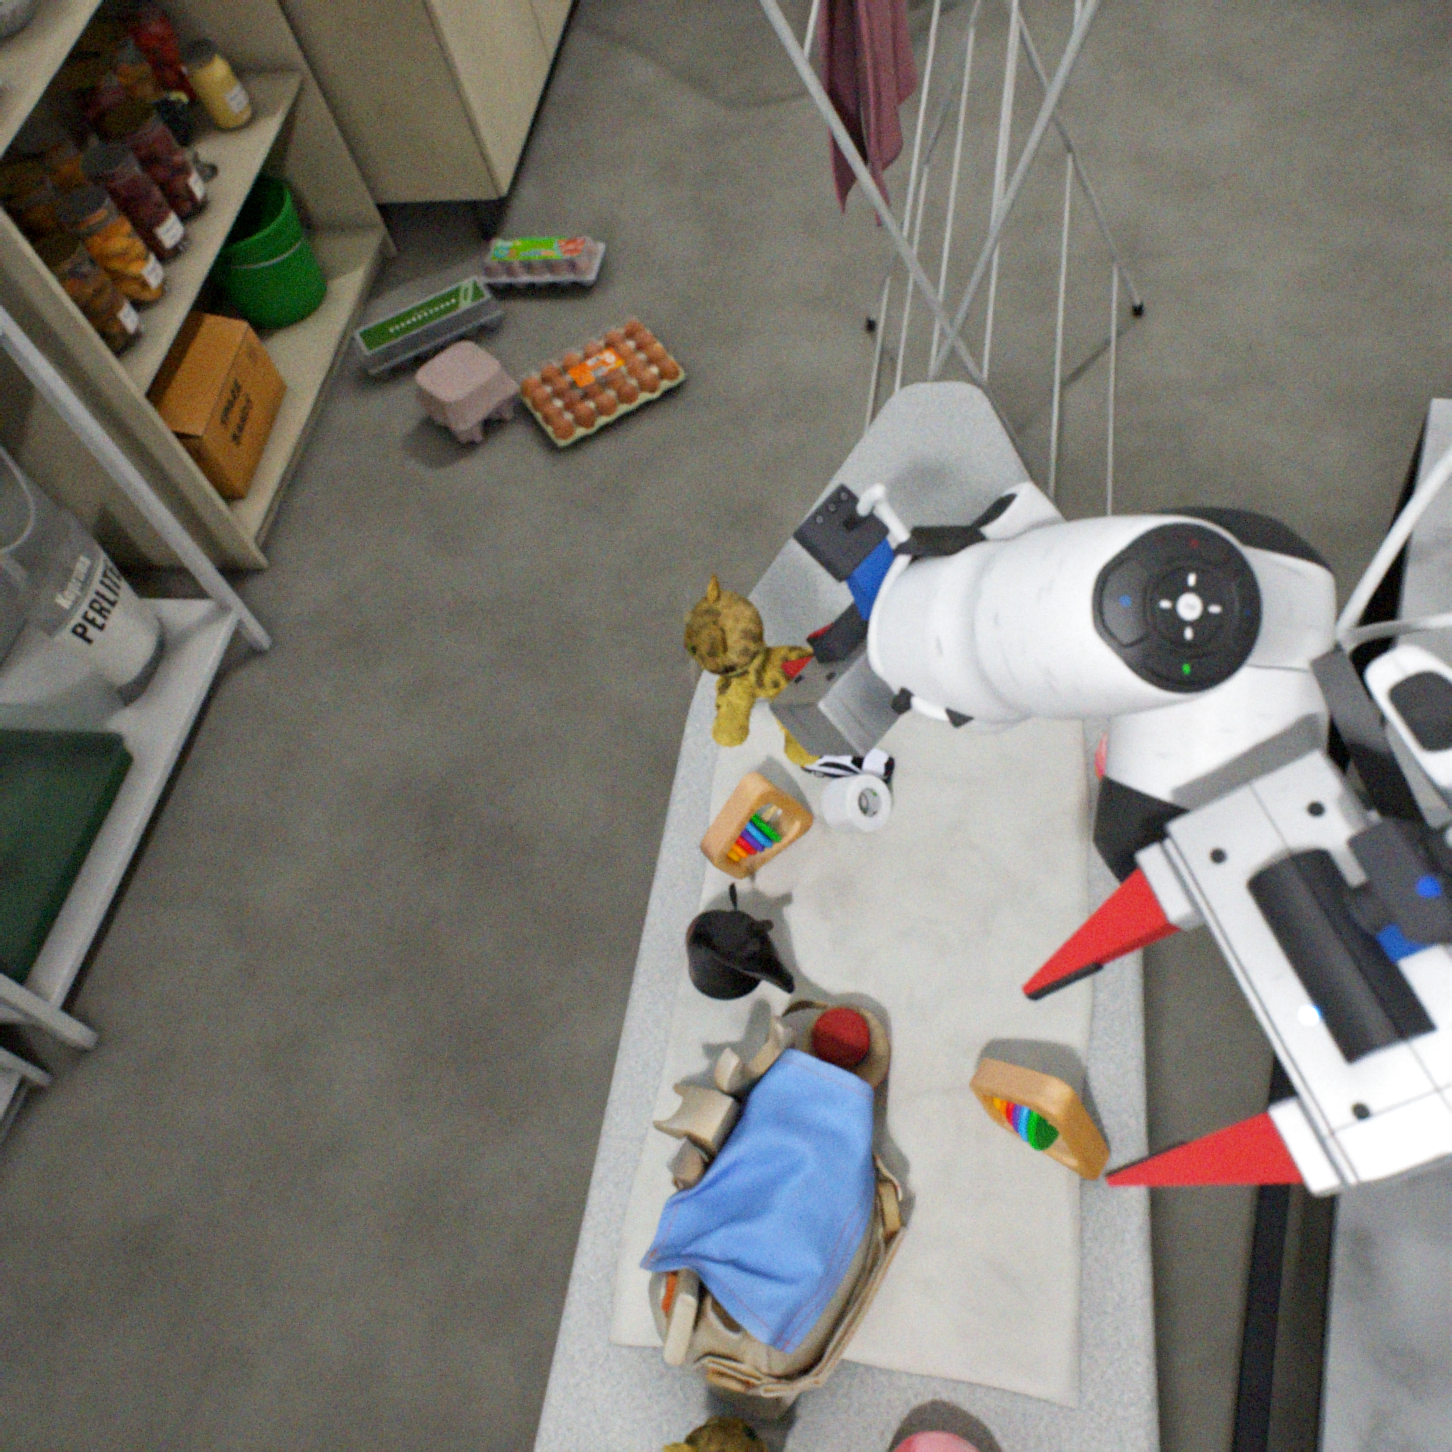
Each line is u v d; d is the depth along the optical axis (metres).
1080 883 1.034
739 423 2.638
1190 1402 1.621
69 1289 1.928
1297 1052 0.496
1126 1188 0.913
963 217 2.851
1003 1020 0.986
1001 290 2.711
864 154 1.876
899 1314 0.894
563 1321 0.932
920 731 1.133
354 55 2.777
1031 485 0.710
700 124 3.189
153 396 2.544
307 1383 1.802
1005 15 3.199
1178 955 1.905
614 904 2.101
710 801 1.131
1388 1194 0.904
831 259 2.854
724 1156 0.847
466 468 2.699
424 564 2.574
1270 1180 0.501
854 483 1.302
